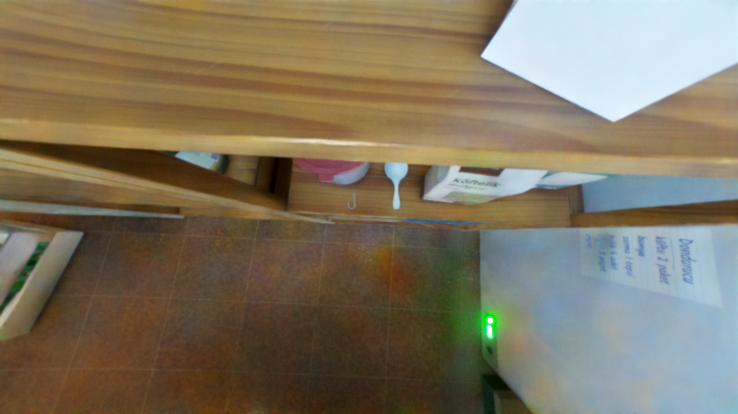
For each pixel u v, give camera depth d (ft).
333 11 0.282
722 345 0.960
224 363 2.852
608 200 1.411
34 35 0.269
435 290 3.039
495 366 2.465
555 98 0.266
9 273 2.584
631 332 1.254
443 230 3.181
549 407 1.759
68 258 3.001
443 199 1.294
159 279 3.015
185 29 0.275
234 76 0.265
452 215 1.366
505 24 0.229
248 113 0.257
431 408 2.799
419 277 3.065
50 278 2.895
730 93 0.269
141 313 2.940
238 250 3.093
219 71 0.266
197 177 0.672
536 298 1.941
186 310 2.953
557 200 1.391
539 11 0.203
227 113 0.257
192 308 2.958
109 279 3.007
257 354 2.874
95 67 0.264
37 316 2.889
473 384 2.851
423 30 0.280
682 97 0.267
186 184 0.636
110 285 2.995
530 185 0.866
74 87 0.259
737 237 0.935
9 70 0.261
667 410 1.114
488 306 2.693
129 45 0.269
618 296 1.322
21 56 0.264
